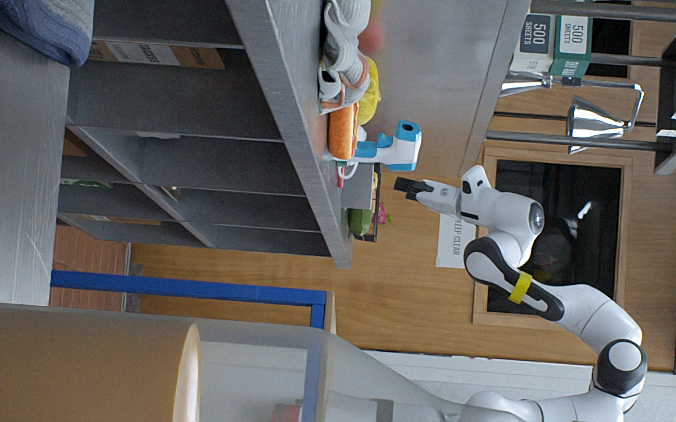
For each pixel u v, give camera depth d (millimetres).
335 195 3657
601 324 3833
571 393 6631
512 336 6684
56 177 811
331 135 3110
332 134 3107
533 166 11912
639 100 4699
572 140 4466
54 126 798
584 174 11894
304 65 2358
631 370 3712
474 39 3231
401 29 3195
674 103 4477
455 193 3996
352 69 2701
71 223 4734
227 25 2118
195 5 2122
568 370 6628
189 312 6738
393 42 3315
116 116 2887
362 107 3213
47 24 689
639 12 3016
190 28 2119
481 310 6690
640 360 3726
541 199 11886
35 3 640
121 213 4413
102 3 2126
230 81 2886
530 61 3355
